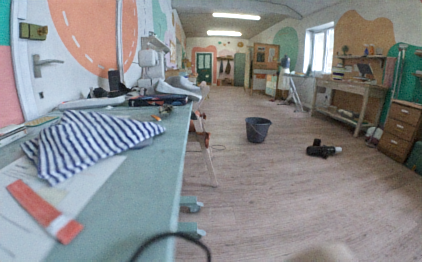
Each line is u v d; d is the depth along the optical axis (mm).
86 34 731
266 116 3042
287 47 4647
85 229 99
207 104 4034
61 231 87
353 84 1981
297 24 3870
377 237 582
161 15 2467
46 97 520
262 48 5116
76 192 137
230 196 1070
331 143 1863
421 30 991
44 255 65
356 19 2002
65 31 561
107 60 1022
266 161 1509
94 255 79
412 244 443
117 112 471
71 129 215
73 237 89
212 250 677
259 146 1821
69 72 653
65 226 92
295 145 1833
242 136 2100
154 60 906
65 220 97
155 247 95
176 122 373
